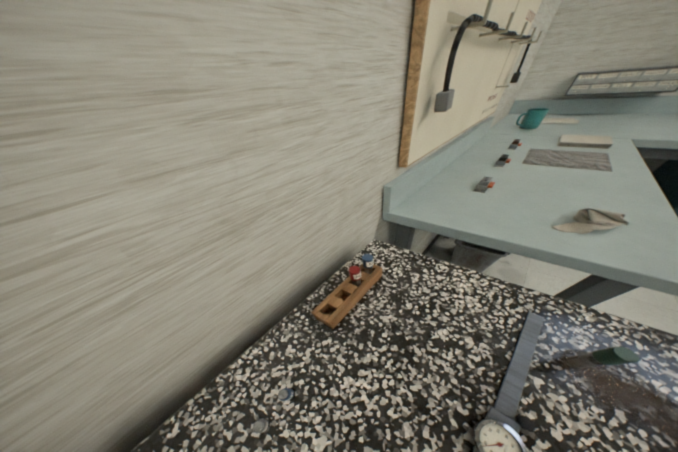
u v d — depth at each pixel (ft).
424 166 1.765
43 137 0.365
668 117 3.264
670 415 0.612
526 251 1.252
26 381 0.501
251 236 0.810
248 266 0.871
